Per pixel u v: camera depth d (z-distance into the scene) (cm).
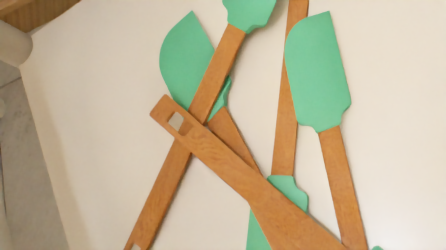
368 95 33.3
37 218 82.5
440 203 30.9
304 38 34.0
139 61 35.1
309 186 31.7
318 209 31.2
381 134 32.4
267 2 34.2
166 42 35.1
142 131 33.5
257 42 35.0
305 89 32.8
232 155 31.2
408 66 33.7
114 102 34.2
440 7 34.9
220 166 30.8
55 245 80.9
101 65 35.1
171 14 36.0
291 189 31.1
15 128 87.5
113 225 31.7
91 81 34.8
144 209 31.1
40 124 34.0
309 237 29.4
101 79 34.8
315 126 32.0
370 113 32.9
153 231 30.6
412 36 34.4
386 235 30.5
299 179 31.8
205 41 34.8
